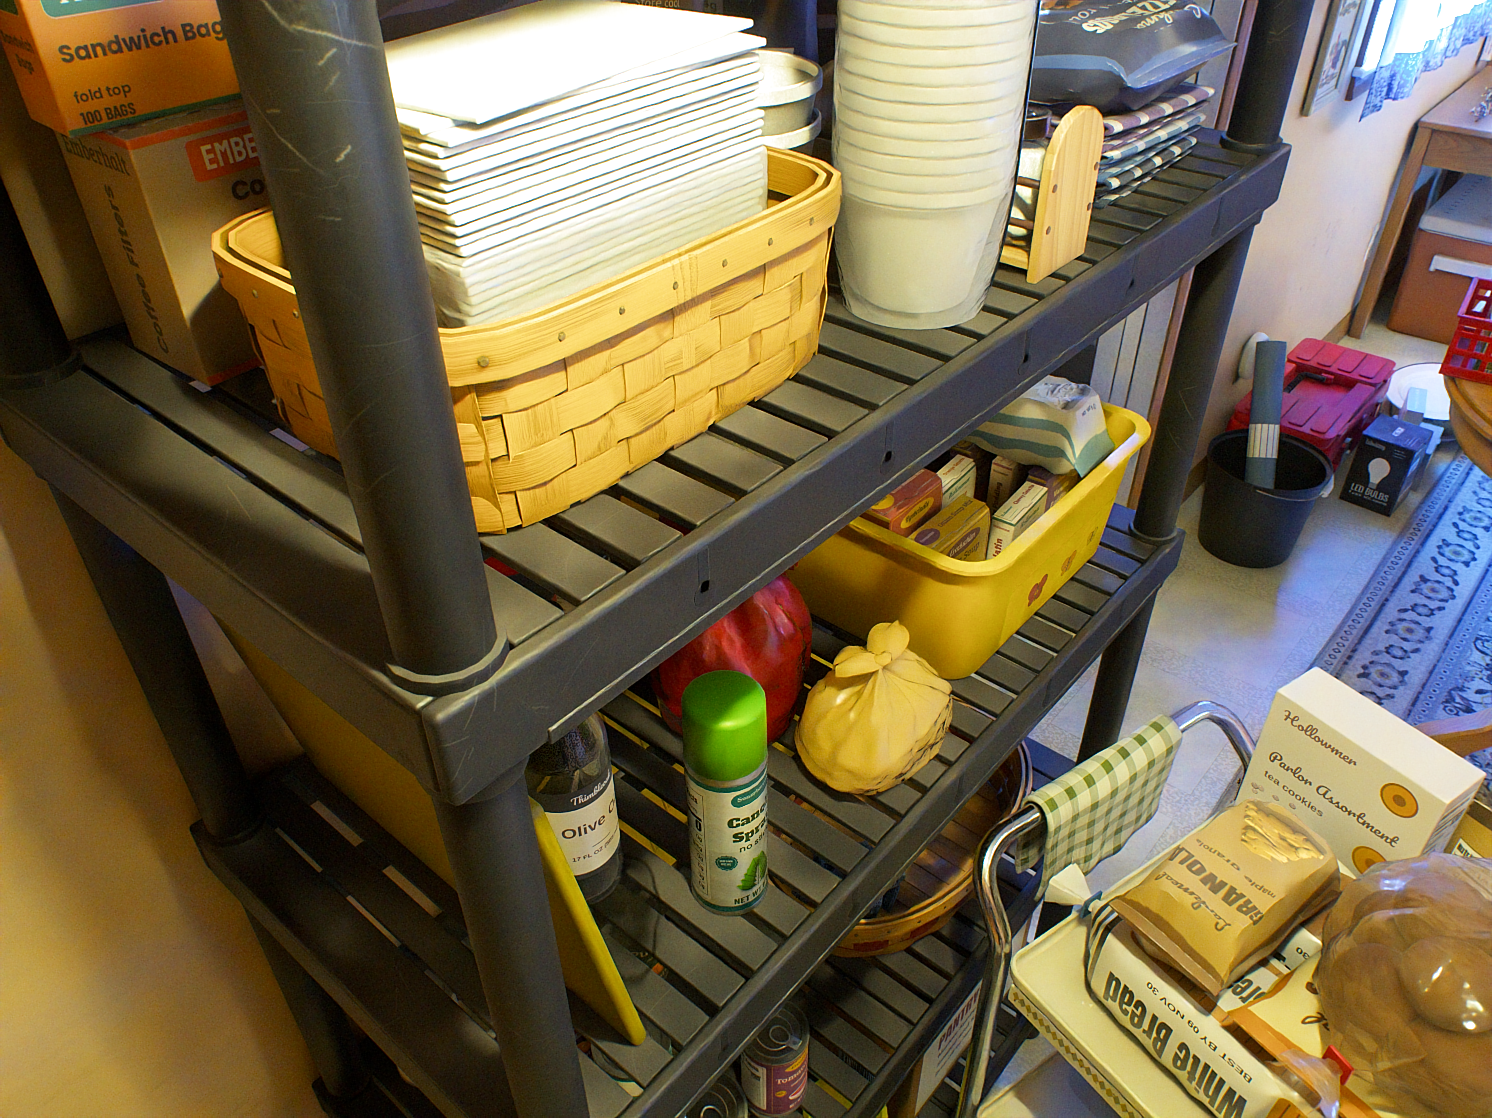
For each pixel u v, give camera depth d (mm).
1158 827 2127
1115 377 2492
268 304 515
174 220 596
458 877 524
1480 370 1892
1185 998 909
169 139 579
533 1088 631
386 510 394
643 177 540
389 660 448
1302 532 2871
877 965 1714
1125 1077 962
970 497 1056
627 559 518
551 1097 639
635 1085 1054
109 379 660
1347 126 2817
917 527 1044
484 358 460
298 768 964
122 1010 965
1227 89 2072
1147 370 2435
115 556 731
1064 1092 1237
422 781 473
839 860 878
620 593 492
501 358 465
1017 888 1340
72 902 886
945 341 681
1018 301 725
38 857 848
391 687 447
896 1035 1192
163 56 579
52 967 895
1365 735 1002
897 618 1026
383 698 455
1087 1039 990
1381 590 2668
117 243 631
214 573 529
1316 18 2320
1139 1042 987
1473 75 3746
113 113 574
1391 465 2853
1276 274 2849
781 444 589
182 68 588
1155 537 1198
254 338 573
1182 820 2140
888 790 934
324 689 501
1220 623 2594
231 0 298
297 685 757
